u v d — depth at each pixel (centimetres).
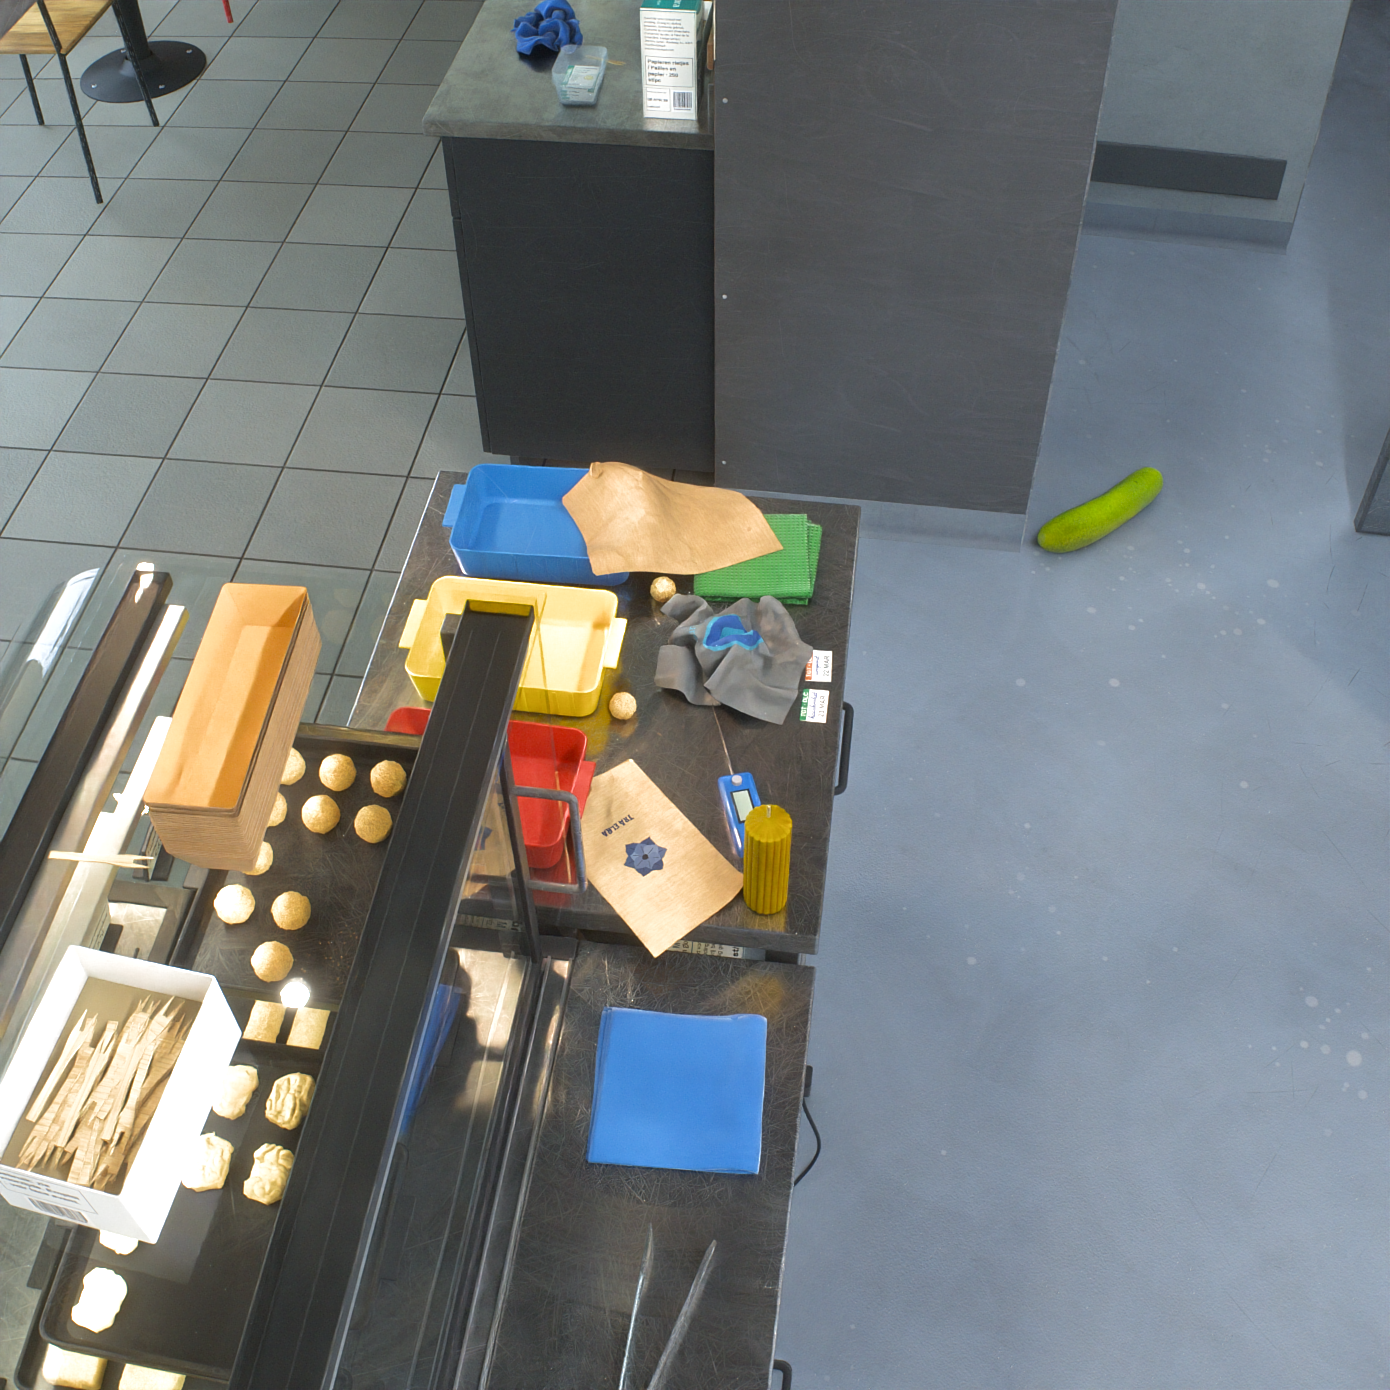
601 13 311.5
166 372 383.5
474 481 213.7
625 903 173.7
